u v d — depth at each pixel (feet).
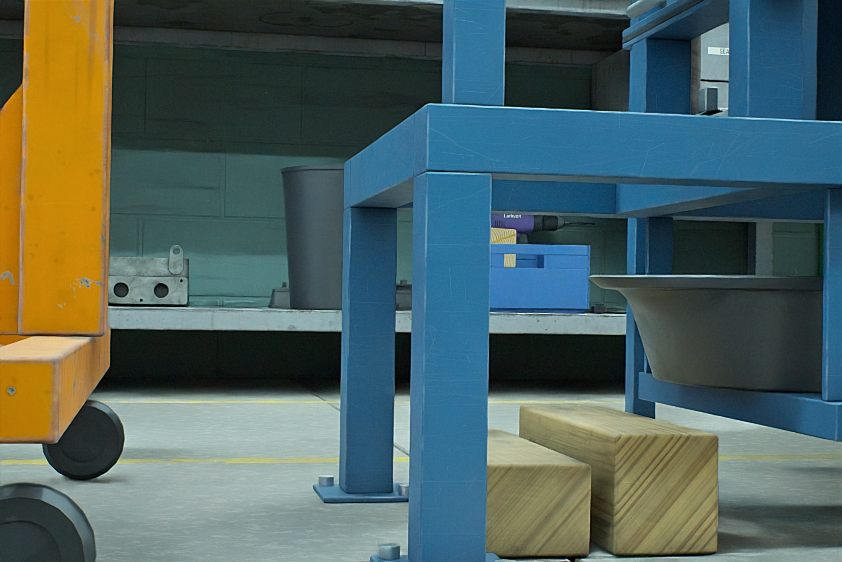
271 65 11.092
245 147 11.049
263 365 11.057
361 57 11.237
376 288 4.514
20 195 3.751
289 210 9.278
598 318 9.309
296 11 10.042
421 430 3.209
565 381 11.321
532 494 3.508
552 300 9.622
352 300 4.499
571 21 10.242
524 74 11.513
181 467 5.256
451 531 3.214
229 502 4.384
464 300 3.226
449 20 3.293
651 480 3.570
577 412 4.244
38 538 2.645
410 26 10.527
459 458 3.220
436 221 3.215
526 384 10.829
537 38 10.926
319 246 9.111
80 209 3.680
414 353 3.314
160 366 10.898
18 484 2.664
